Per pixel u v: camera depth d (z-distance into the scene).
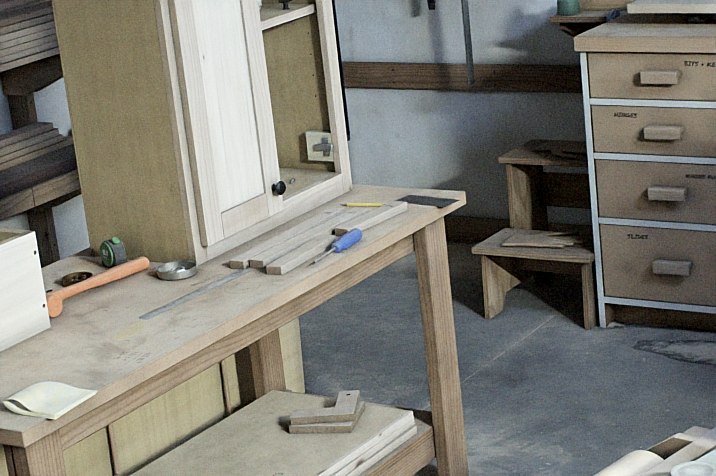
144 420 4.347
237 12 3.867
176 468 4.068
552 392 4.844
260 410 4.356
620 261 5.190
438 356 4.214
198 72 3.760
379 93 6.326
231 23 3.853
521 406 4.772
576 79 5.852
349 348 5.357
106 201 3.926
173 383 3.460
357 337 5.444
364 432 4.152
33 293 3.489
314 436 4.161
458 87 6.114
